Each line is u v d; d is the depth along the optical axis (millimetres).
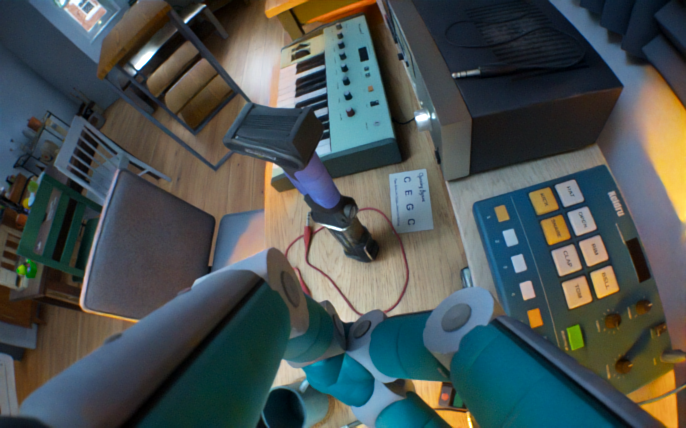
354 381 81
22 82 2439
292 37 903
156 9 1151
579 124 285
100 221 675
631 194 348
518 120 280
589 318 234
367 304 511
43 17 2064
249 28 2702
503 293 280
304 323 54
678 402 210
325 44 743
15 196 2104
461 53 313
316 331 64
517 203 308
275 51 2298
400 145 616
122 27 1399
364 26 721
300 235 614
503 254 294
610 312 226
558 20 285
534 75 268
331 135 599
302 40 814
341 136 589
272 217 658
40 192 986
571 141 315
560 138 309
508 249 294
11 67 2232
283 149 257
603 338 220
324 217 387
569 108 261
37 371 2021
